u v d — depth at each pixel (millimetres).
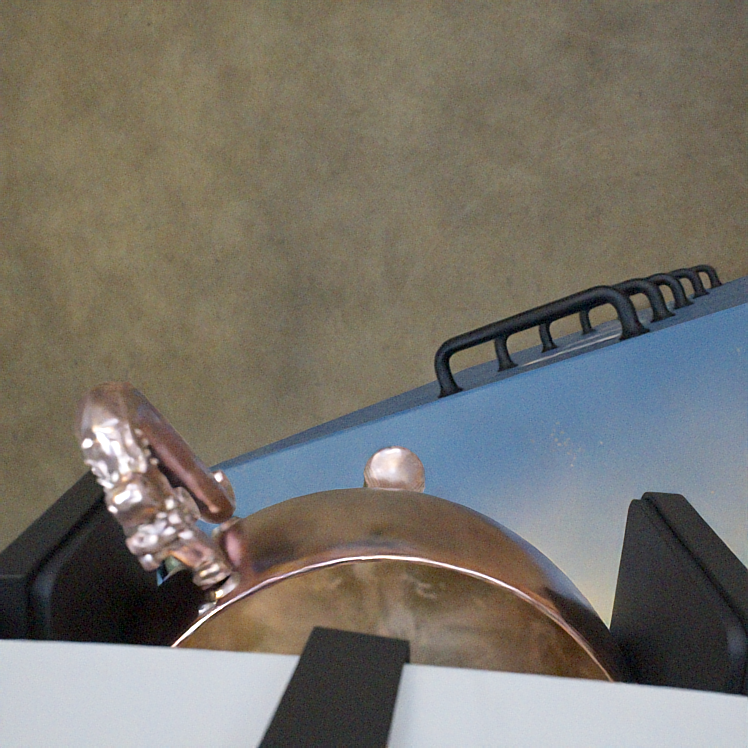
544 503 439
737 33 1164
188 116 1668
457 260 1426
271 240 1615
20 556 87
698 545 101
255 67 1570
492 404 445
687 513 110
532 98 1318
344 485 503
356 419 673
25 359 2042
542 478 437
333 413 1608
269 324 1651
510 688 51
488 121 1359
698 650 92
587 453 423
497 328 501
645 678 108
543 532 442
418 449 472
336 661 51
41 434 2058
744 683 84
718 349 384
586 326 907
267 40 1547
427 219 1442
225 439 1758
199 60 1632
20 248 1985
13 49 1885
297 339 1622
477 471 456
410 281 1478
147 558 85
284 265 1609
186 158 1688
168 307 1779
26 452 2098
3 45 1898
